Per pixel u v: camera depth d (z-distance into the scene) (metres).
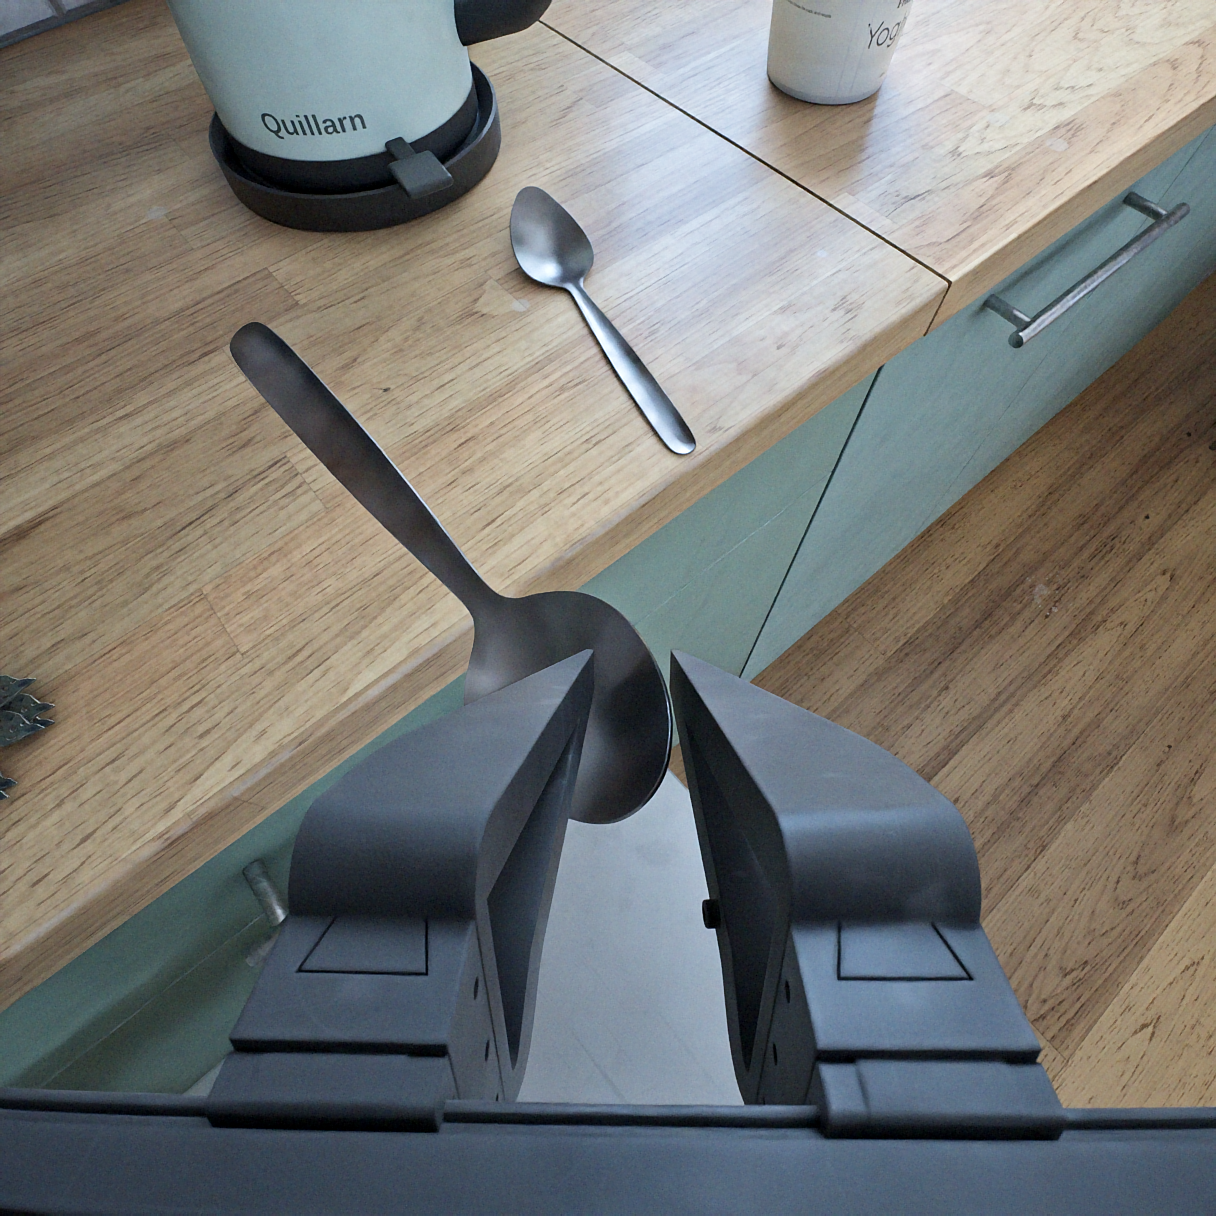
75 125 0.445
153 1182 0.051
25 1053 0.325
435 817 0.071
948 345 0.513
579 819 0.128
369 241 0.389
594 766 0.139
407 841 0.069
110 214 0.403
